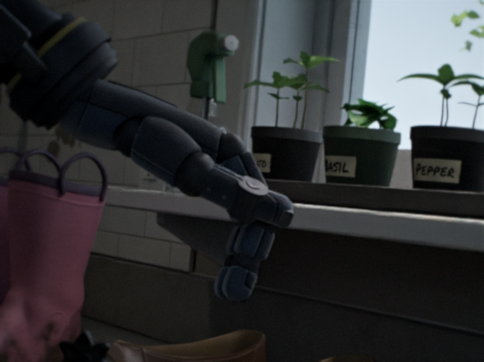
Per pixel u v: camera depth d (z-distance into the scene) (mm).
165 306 1374
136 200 1147
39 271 1007
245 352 874
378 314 1050
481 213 776
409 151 1175
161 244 1410
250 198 494
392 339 1028
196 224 1174
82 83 502
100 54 508
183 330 1336
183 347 899
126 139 503
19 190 1003
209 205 1030
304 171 1046
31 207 997
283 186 969
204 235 1183
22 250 1008
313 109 1306
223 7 1302
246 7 1269
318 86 1087
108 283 1503
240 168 516
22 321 1000
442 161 851
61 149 1672
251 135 1058
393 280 1060
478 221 751
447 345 969
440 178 854
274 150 1035
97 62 505
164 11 1432
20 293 1008
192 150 499
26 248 1005
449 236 771
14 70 503
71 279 1032
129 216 1484
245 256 518
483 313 962
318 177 1306
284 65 1286
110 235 1527
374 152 942
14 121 1829
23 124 1797
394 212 857
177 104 1394
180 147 497
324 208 889
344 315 1087
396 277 1056
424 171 862
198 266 1352
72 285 1034
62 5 1694
